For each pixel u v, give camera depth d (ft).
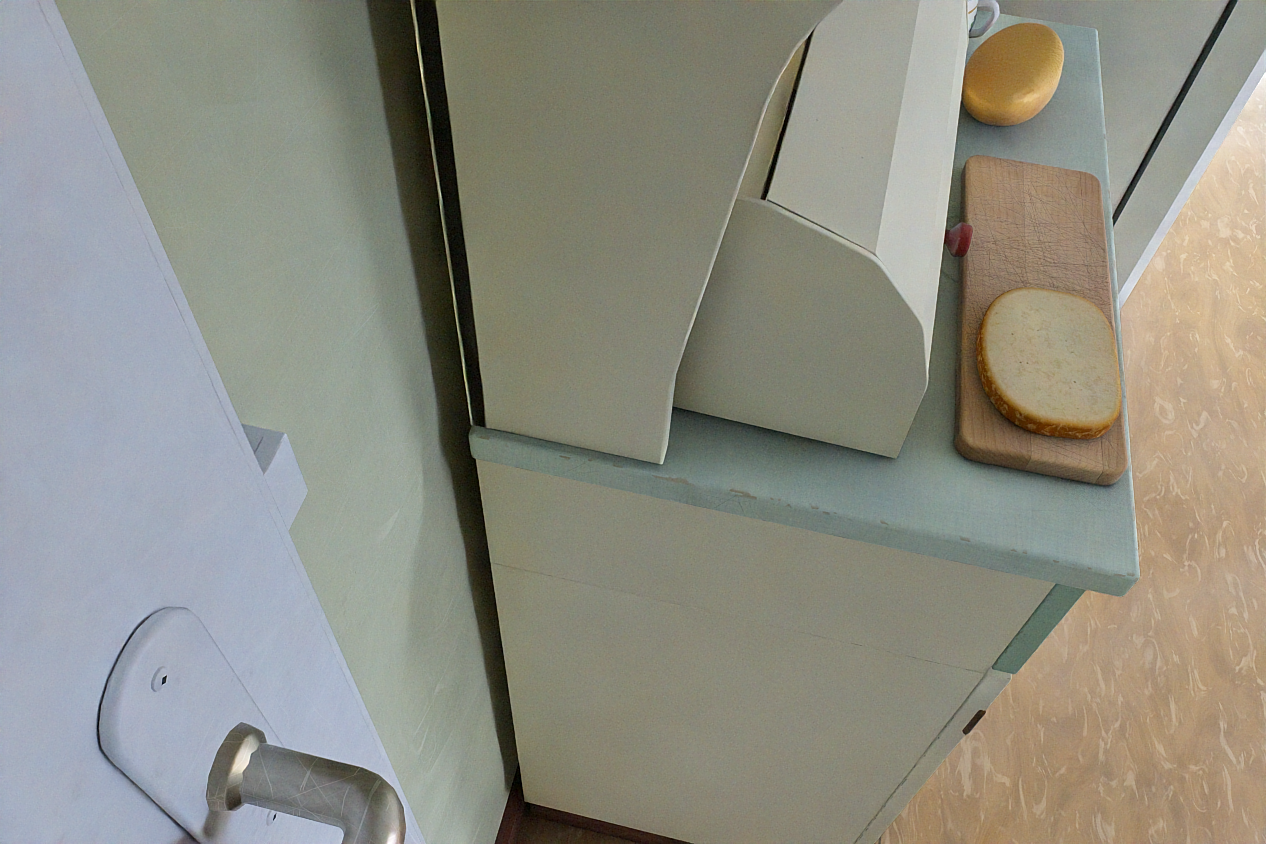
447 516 2.299
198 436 0.817
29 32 0.556
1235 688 4.704
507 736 3.744
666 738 3.180
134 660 0.764
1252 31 3.169
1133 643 4.818
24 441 0.617
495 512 2.325
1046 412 2.027
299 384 1.401
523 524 2.339
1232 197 6.759
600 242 1.596
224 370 1.194
